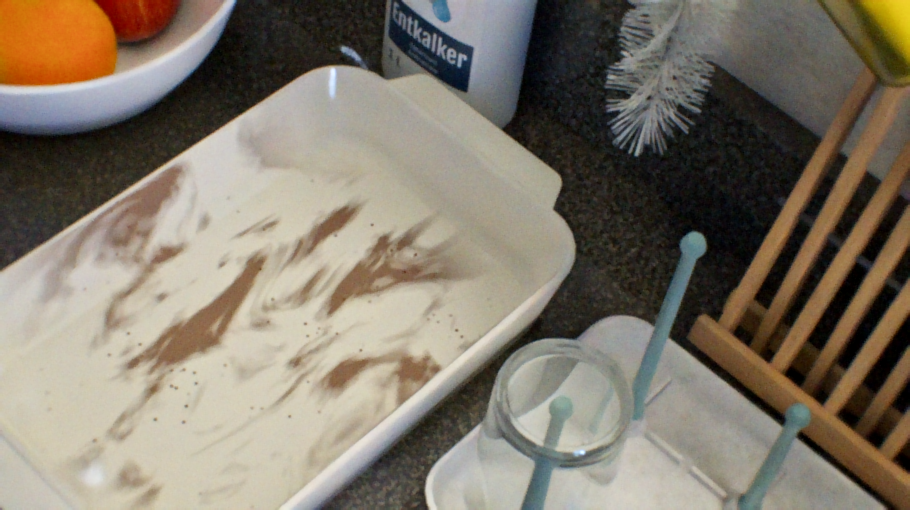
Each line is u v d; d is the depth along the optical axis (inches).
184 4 35.58
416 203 33.79
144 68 30.74
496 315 32.13
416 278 32.51
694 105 32.33
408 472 29.91
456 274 32.69
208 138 31.86
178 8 35.07
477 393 31.21
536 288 32.39
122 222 30.96
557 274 30.59
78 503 26.46
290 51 36.66
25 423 29.41
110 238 30.93
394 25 34.42
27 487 26.56
